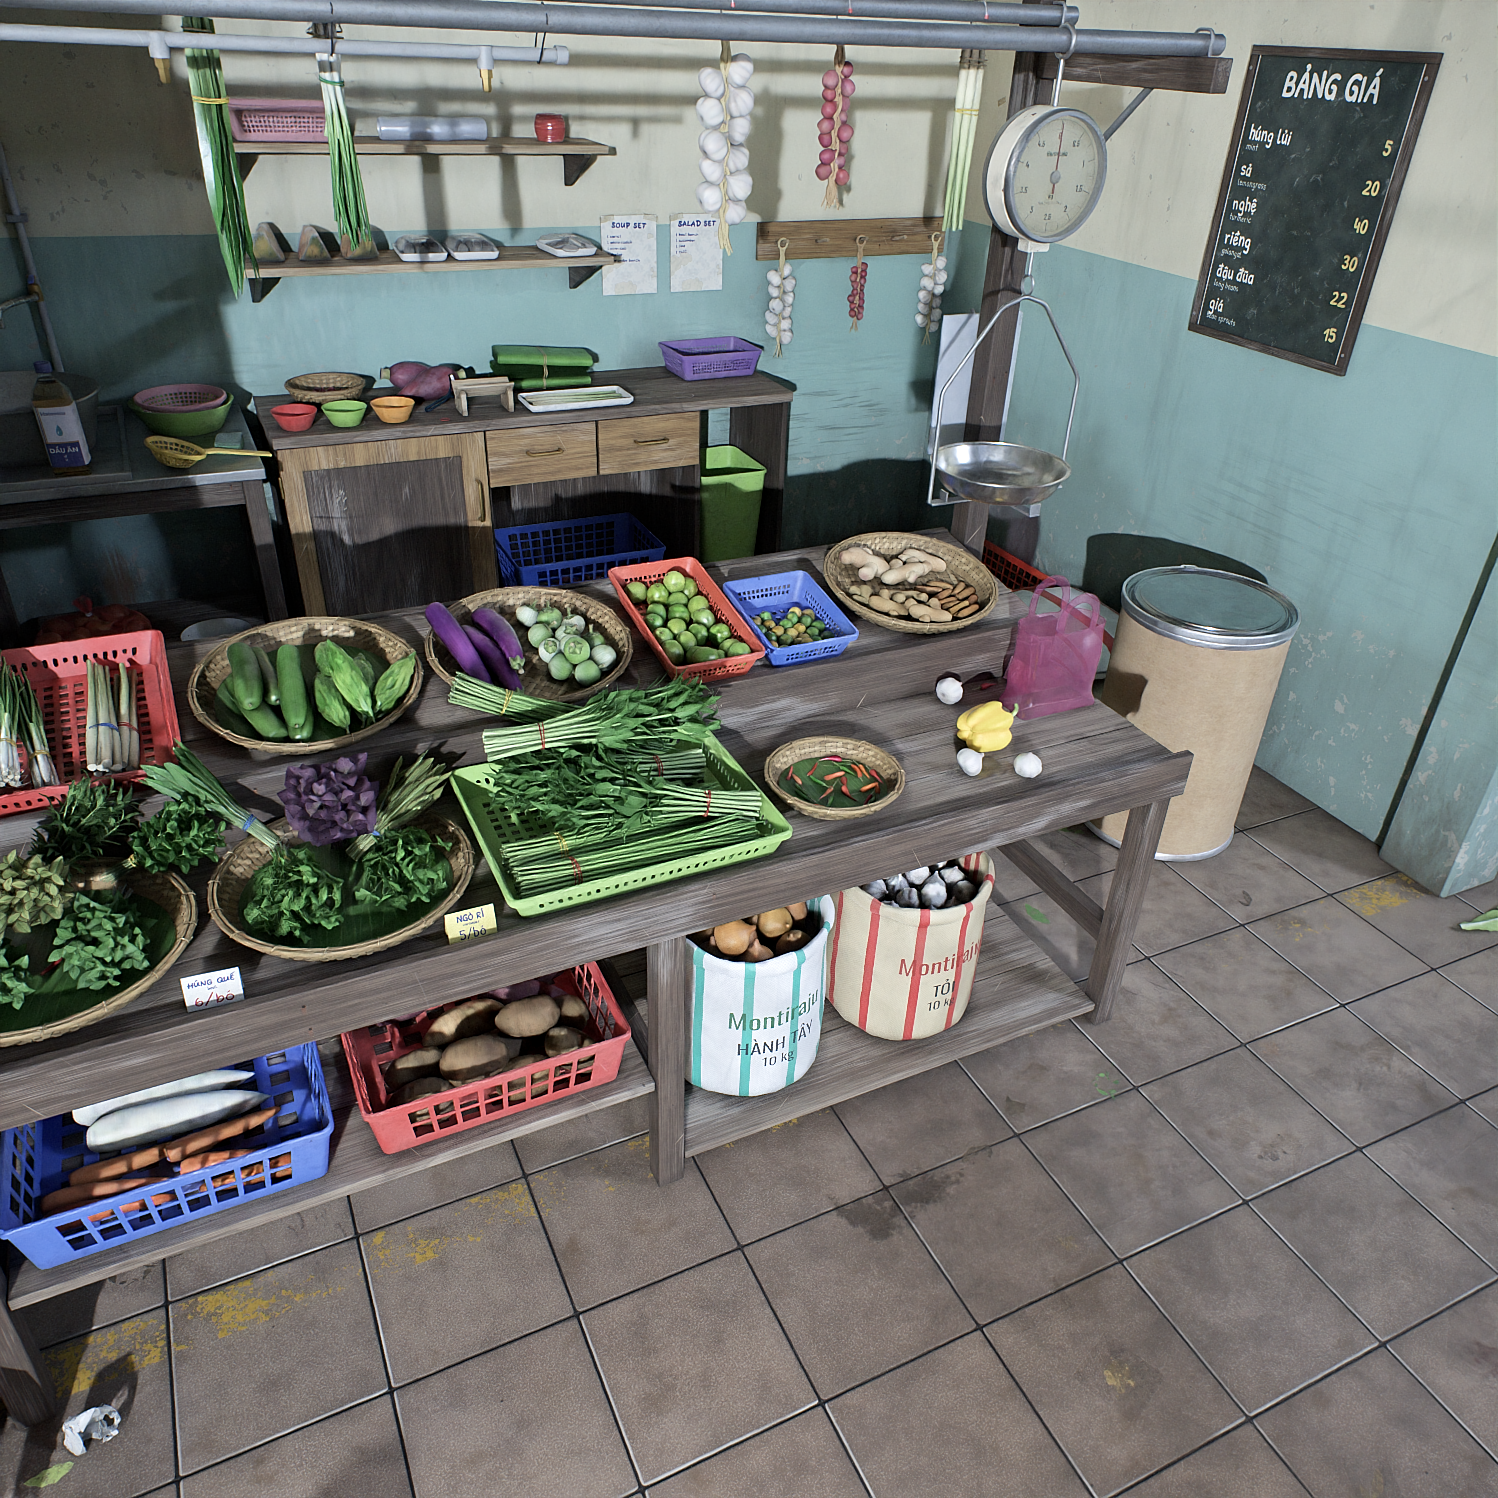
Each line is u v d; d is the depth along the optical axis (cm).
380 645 219.4
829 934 244.0
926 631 242.3
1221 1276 208.2
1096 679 370.1
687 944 213.1
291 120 313.1
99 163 316.7
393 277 361.1
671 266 396.4
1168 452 361.1
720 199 208.9
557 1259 205.6
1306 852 317.7
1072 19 222.1
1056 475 221.3
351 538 349.3
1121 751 226.3
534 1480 175.0
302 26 321.5
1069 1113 237.9
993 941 271.9
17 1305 168.2
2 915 151.9
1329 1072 250.3
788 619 238.5
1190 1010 264.3
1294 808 335.6
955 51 404.2
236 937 165.7
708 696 198.0
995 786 214.0
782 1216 214.6
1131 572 385.7
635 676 223.3
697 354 416.1
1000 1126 234.2
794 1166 224.0
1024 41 179.5
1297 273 307.8
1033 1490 176.7
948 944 230.8
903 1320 198.5
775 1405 185.7
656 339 406.9
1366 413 299.5
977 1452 181.0
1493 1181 228.2
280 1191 183.6
